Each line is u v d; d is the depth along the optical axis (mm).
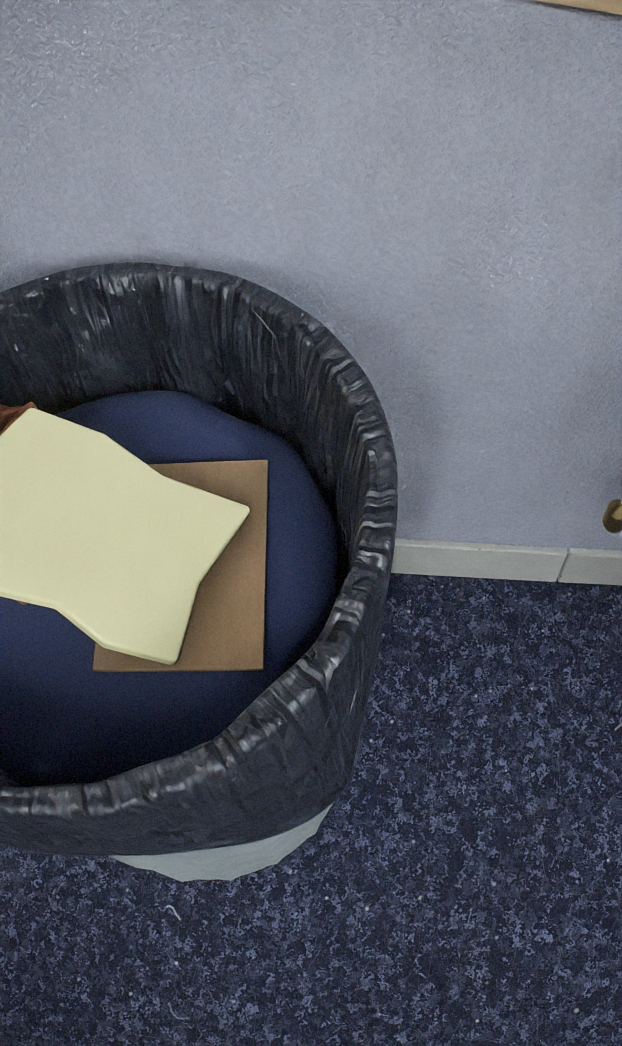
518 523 1045
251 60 549
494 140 593
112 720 552
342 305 758
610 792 988
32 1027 827
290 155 622
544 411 859
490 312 748
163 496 596
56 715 554
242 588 598
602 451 906
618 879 928
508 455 928
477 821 977
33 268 738
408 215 664
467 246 686
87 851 536
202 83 568
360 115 586
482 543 1092
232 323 648
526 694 1062
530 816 977
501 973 875
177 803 452
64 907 920
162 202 668
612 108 553
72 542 560
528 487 977
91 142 616
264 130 603
